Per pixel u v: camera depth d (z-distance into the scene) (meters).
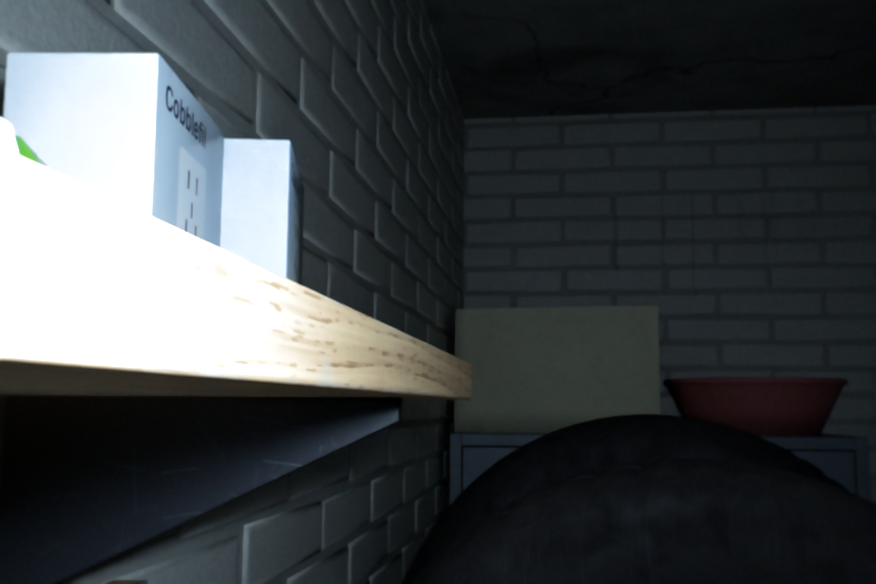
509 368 1.950
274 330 0.163
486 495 1.163
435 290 1.862
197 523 0.647
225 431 0.407
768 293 2.294
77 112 0.303
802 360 2.263
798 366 2.264
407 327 1.522
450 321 2.092
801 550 0.746
